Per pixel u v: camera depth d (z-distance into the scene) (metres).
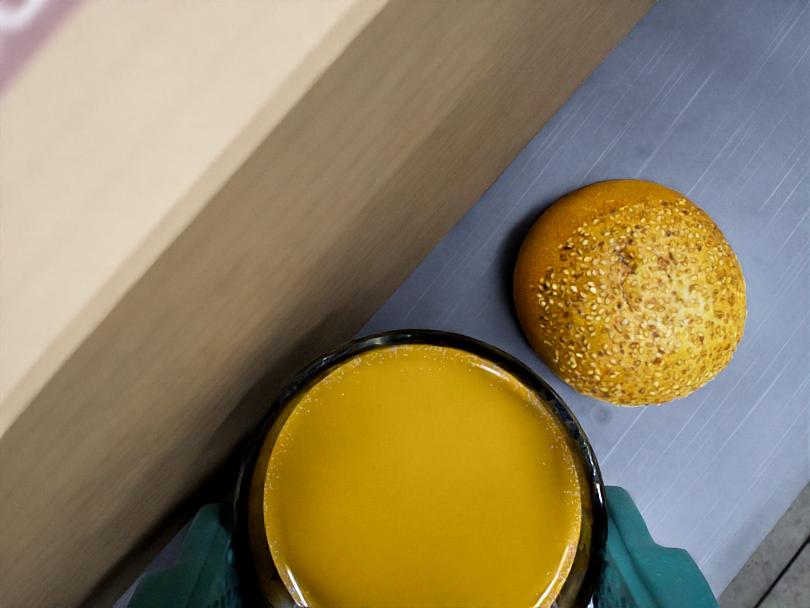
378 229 0.152
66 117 0.063
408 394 0.154
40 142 0.063
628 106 0.256
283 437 0.155
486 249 0.257
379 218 0.145
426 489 0.153
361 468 0.154
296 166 0.074
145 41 0.062
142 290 0.065
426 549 0.152
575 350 0.224
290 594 0.152
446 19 0.078
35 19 0.063
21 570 0.102
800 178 0.249
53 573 0.140
